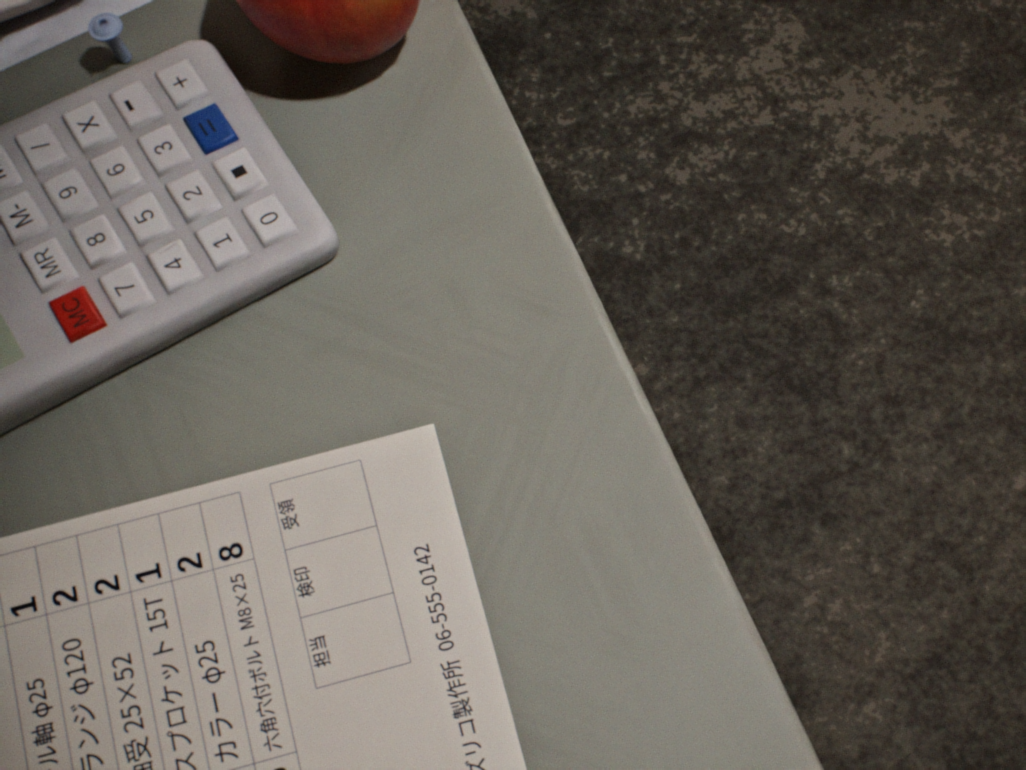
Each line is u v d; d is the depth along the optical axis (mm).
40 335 533
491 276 559
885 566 1267
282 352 550
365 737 503
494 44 1438
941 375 1322
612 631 515
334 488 532
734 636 514
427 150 576
